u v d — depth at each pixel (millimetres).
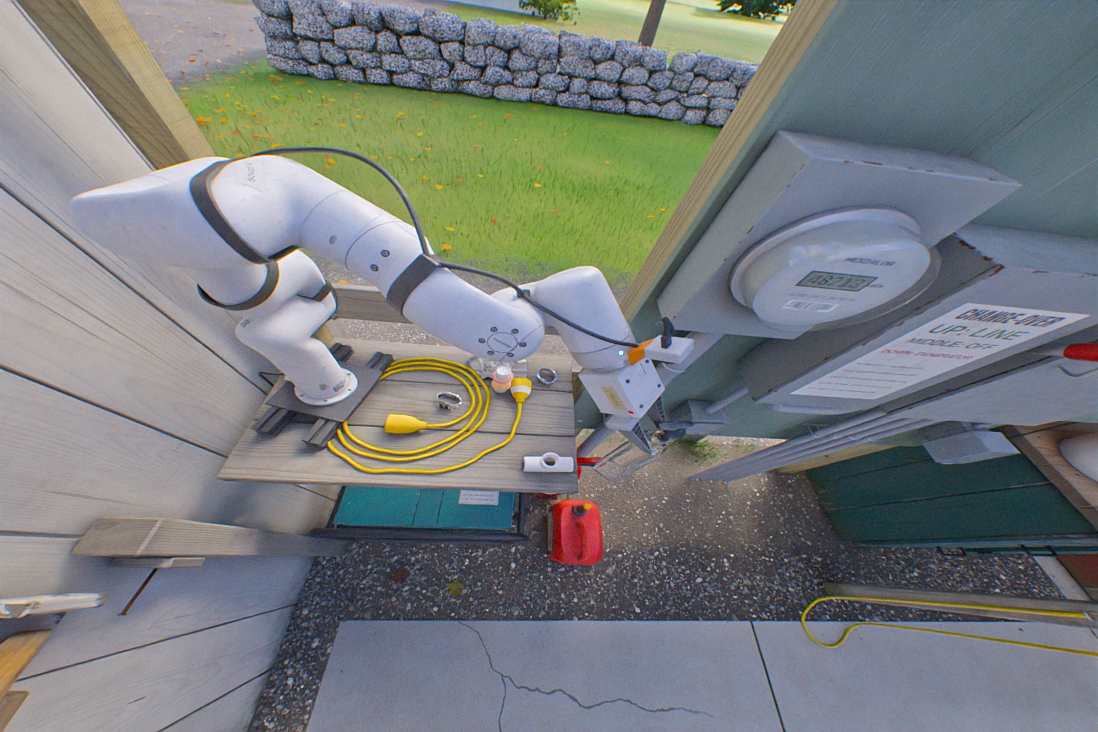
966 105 344
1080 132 364
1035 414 775
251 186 293
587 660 1261
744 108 409
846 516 1627
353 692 1140
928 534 1324
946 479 1293
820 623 1423
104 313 534
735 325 548
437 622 1281
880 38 301
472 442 844
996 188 342
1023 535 1097
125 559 581
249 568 964
